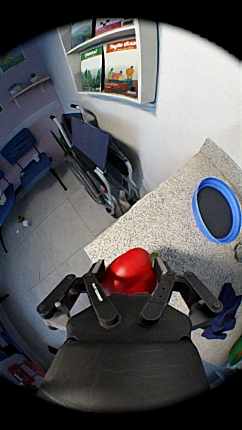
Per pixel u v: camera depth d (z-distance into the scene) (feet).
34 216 4.280
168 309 0.183
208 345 0.351
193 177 0.887
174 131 1.090
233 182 0.785
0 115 1.302
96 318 0.177
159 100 0.847
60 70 0.971
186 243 0.737
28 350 1.775
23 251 3.857
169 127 1.098
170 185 0.881
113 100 1.324
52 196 4.458
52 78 1.379
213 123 0.595
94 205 4.131
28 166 3.373
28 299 3.185
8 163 2.961
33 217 4.272
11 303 3.062
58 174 4.793
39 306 0.179
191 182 0.874
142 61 0.333
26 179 3.157
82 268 3.518
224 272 0.612
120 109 1.428
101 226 3.883
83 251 3.686
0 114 1.272
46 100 2.141
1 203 2.806
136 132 1.658
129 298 0.240
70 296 0.304
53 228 4.026
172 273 0.310
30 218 4.277
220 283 0.590
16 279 3.481
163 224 0.796
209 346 0.338
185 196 0.841
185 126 0.906
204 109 0.551
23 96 1.393
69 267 3.555
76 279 0.332
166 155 1.544
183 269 0.685
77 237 3.844
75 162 2.388
